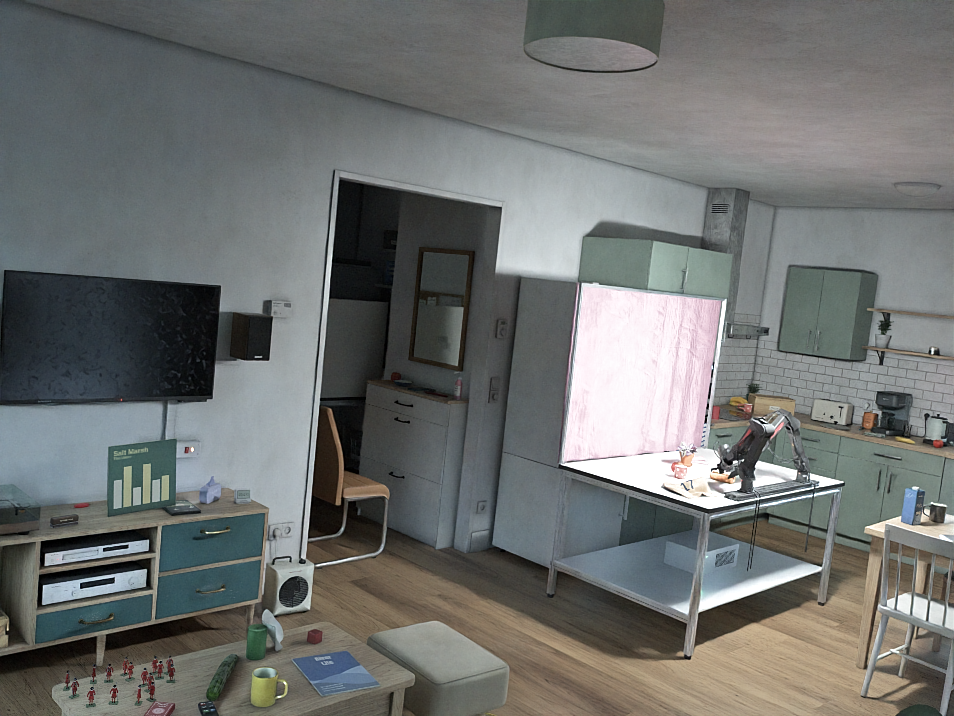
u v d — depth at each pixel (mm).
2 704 3407
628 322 5435
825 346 7366
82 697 2693
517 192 5721
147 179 4045
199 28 3724
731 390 7961
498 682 3400
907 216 7236
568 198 6074
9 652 3500
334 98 4672
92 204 3892
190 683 2848
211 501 4226
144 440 4208
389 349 6593
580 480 5022
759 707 4053
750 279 7932
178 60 4067
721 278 6456
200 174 4217
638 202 6629
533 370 5716
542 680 4097
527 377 5753
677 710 3940
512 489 5840
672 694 4093
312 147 4621
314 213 4685
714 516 4474
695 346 5993
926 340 7123
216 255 4332
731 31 2998
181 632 4204
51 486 3938
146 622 3887
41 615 3567
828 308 7351
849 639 5019
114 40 3860
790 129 4537
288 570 4490
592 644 4570
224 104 4252
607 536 5835
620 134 5201
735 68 3467
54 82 3716
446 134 5240
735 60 3352
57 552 3595
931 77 3304
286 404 4730
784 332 7625
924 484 6555
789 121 4345
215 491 4253
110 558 3750
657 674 4291
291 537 4872
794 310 7562
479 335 5766
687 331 5884
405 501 6052
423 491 5919
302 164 4594
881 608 4245
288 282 4634
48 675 3666
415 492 5978
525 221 5811
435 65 3946
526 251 5857
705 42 3158
